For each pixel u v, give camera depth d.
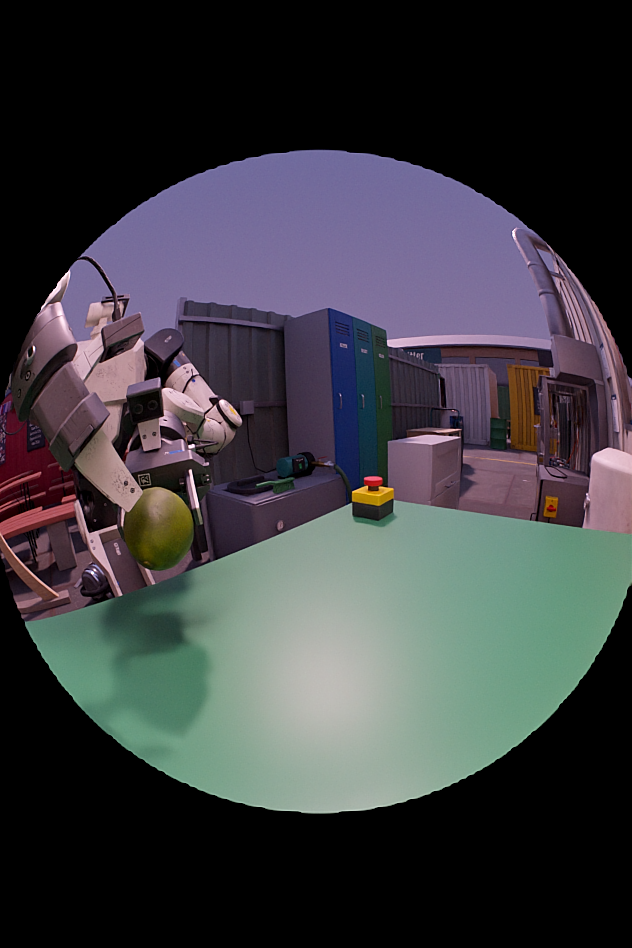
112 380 0.494
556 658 0.162
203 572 0.432
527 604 0.277
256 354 2.247
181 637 0.276
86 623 0.248
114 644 0.231
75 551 1.994
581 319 1.023
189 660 0.240
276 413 2.495
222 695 0.200
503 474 4.388
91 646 0.209
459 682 0.195
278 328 2.346
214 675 0.225
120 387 0.517
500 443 7.468
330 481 1.986
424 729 0.150
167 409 0.406
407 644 0.266
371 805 0.063
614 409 0.802
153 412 0.292
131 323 0.184
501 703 0.146
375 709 0.185
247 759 0.127
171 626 0.292
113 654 0.214
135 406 0.272
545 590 0.290
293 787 0.098
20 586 1.003
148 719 0.141
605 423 1.020
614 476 0.484
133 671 0.200
